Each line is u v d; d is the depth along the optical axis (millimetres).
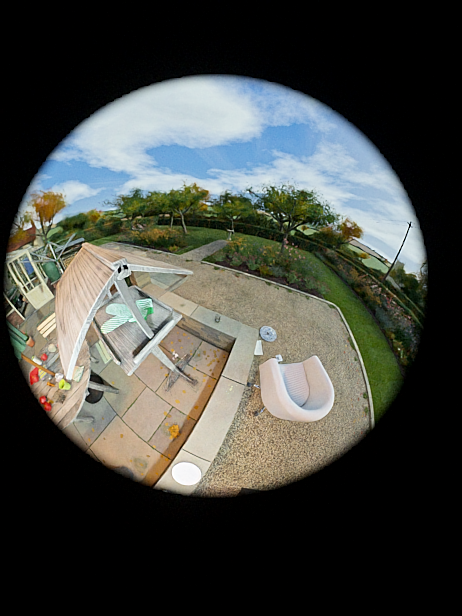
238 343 1145
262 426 636
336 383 832
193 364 1345
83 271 171
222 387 760
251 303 2372
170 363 886
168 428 618
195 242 6385
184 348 1533
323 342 1505
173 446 447
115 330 344
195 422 730
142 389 930
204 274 3249
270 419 691
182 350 1501
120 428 431
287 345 1538
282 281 3245
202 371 1276
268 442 461
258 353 1432
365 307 2387
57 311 131
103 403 585
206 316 1438
